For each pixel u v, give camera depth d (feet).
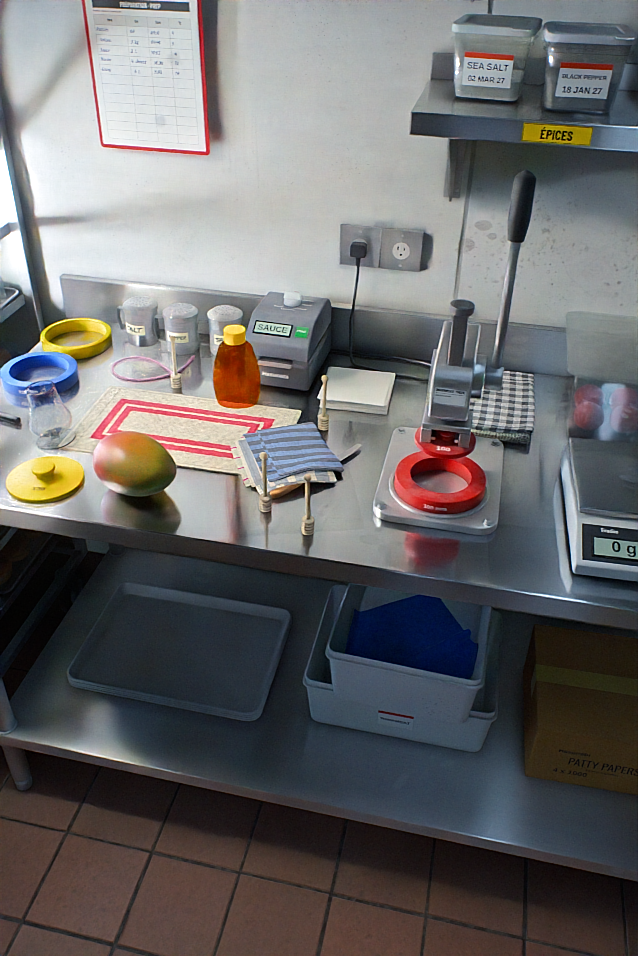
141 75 5.137
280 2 4.816
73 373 5.439
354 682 5.411
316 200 5.434
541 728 5.372
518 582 3.999
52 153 5.654
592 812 5.466
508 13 4.595
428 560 4.118
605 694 5.601
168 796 6.314
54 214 5.912
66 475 4.601
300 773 5.671
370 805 5.483
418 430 4.381
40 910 5.607
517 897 5.729
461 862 5.928
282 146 5.284
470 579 4.011
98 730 5.930
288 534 4.264
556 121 4.010
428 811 5.454
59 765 6.520
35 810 6.204
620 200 5.019
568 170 4.988
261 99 5.148
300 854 5.957
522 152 4.988
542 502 4.516
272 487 4.508
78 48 5.218
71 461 4.711
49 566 8.078
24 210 5.947
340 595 6.523
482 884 5.800
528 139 4.078
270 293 5.634
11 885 5.745
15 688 7.125
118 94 5.235
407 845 6.024
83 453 4.829
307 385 5.377
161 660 6.369
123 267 6.032
